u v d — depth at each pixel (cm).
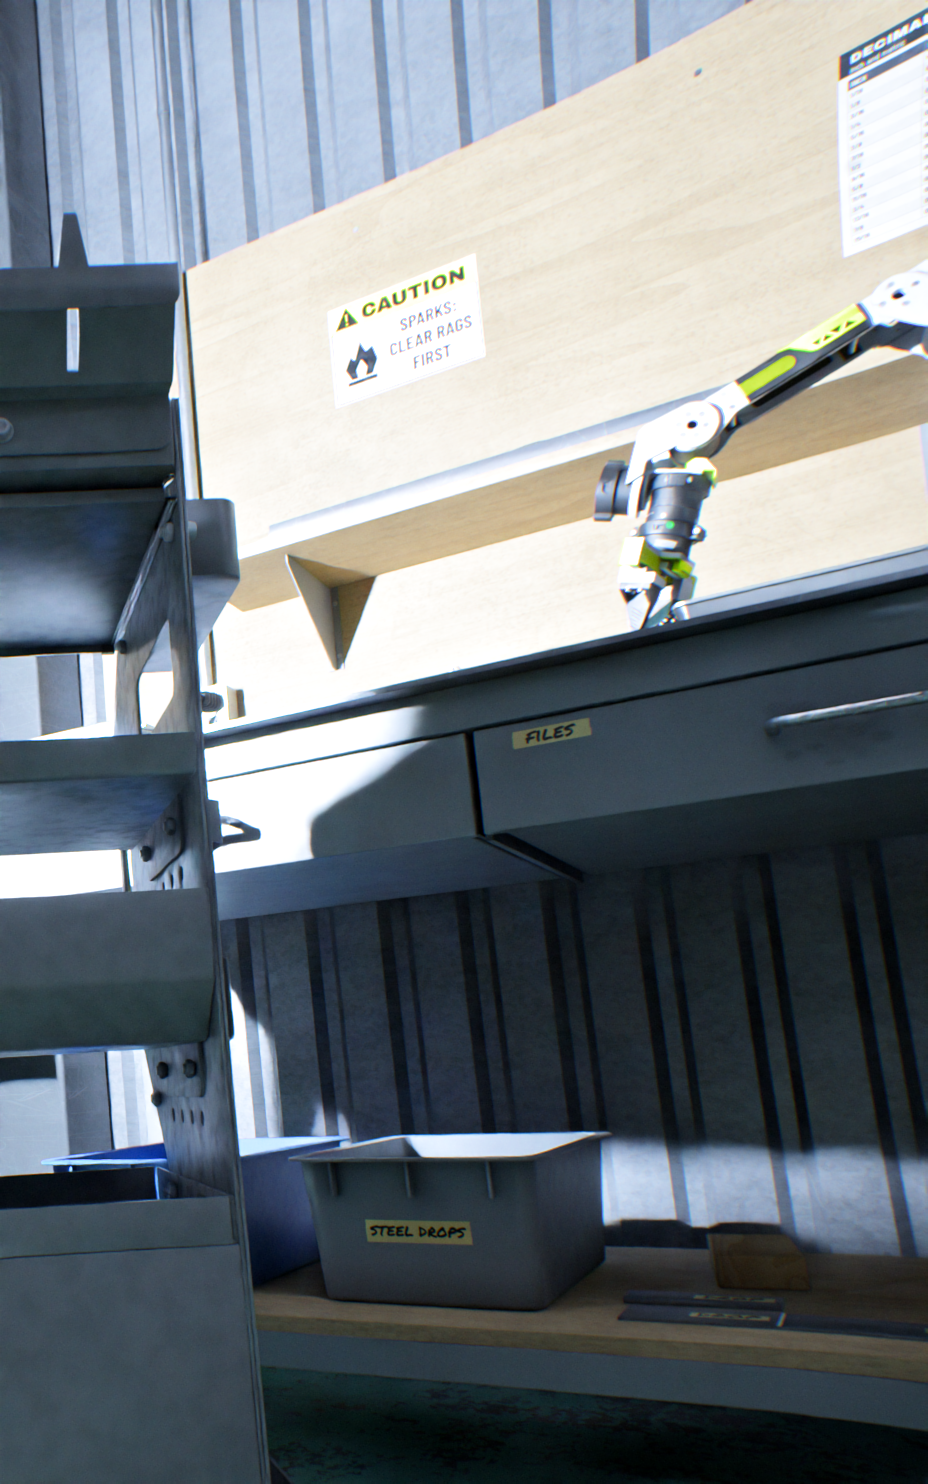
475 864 169.5
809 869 193.2
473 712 144.4
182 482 105.6
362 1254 156.0
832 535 189.3
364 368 229.6
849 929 190.6
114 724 146.1
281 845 156.1
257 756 157.9
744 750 130.6
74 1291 96.3
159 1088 128.9
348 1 245.2
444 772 146.3
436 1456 162.5
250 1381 95.9
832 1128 189.2
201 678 239.0
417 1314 147.8
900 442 186.2
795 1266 152.3
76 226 100.0
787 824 152.6
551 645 208.6
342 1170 157.4
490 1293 148.1
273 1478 107.3
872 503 187.2
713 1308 143.7
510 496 197.0
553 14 227.0
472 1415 180.0
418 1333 142.3
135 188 270.1
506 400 215.8
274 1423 180.7
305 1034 232.5
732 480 196.7
